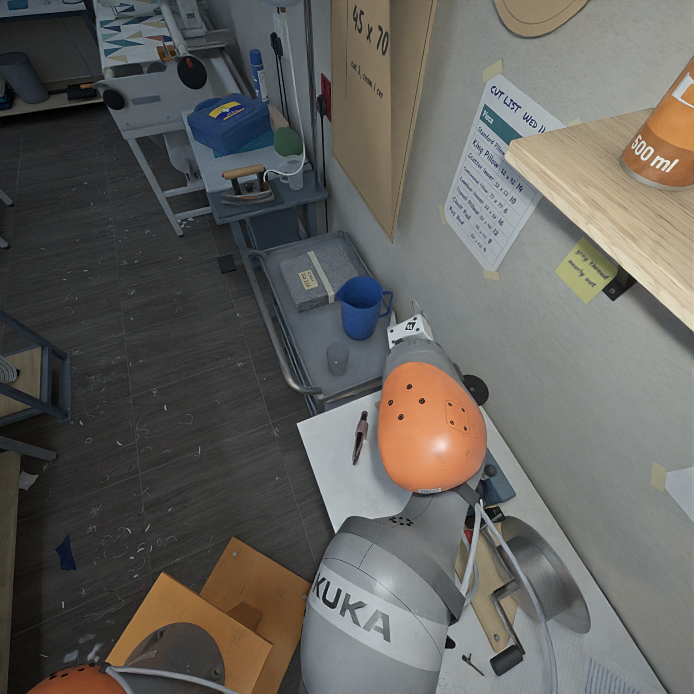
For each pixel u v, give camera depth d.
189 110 1.667
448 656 0.646
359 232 1.364
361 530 0.337
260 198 1.323
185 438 1.718
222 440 1.719
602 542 0.672
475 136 0.630
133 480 1.610
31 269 2.246
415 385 0.397
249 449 1.700
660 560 0.562
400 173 0.792
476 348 0.860
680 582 0.541
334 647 0.275
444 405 0.364
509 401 0.804
